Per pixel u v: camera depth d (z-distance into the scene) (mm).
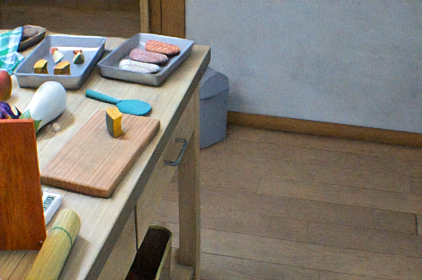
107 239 1108
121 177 1254
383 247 2601
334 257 2549
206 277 2448
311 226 2734
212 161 3207
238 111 3521
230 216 2799
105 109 1538
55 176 1231
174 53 1821
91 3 5552
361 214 2809
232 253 2575
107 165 1268
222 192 2964
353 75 3295
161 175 1564
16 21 5150
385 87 3276
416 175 3093
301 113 3438
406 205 2866
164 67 1758
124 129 1401
